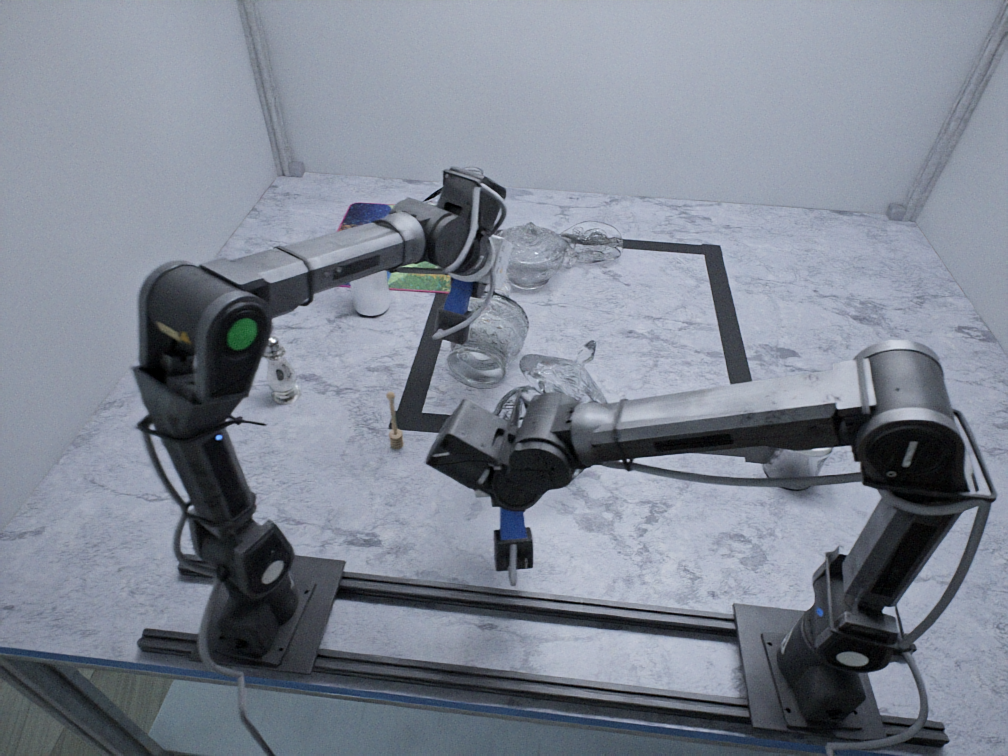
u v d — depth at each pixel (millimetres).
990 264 1214
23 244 840
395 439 946
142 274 1089
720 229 1440
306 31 1365
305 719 1235
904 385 432
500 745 1210
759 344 1156
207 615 627
